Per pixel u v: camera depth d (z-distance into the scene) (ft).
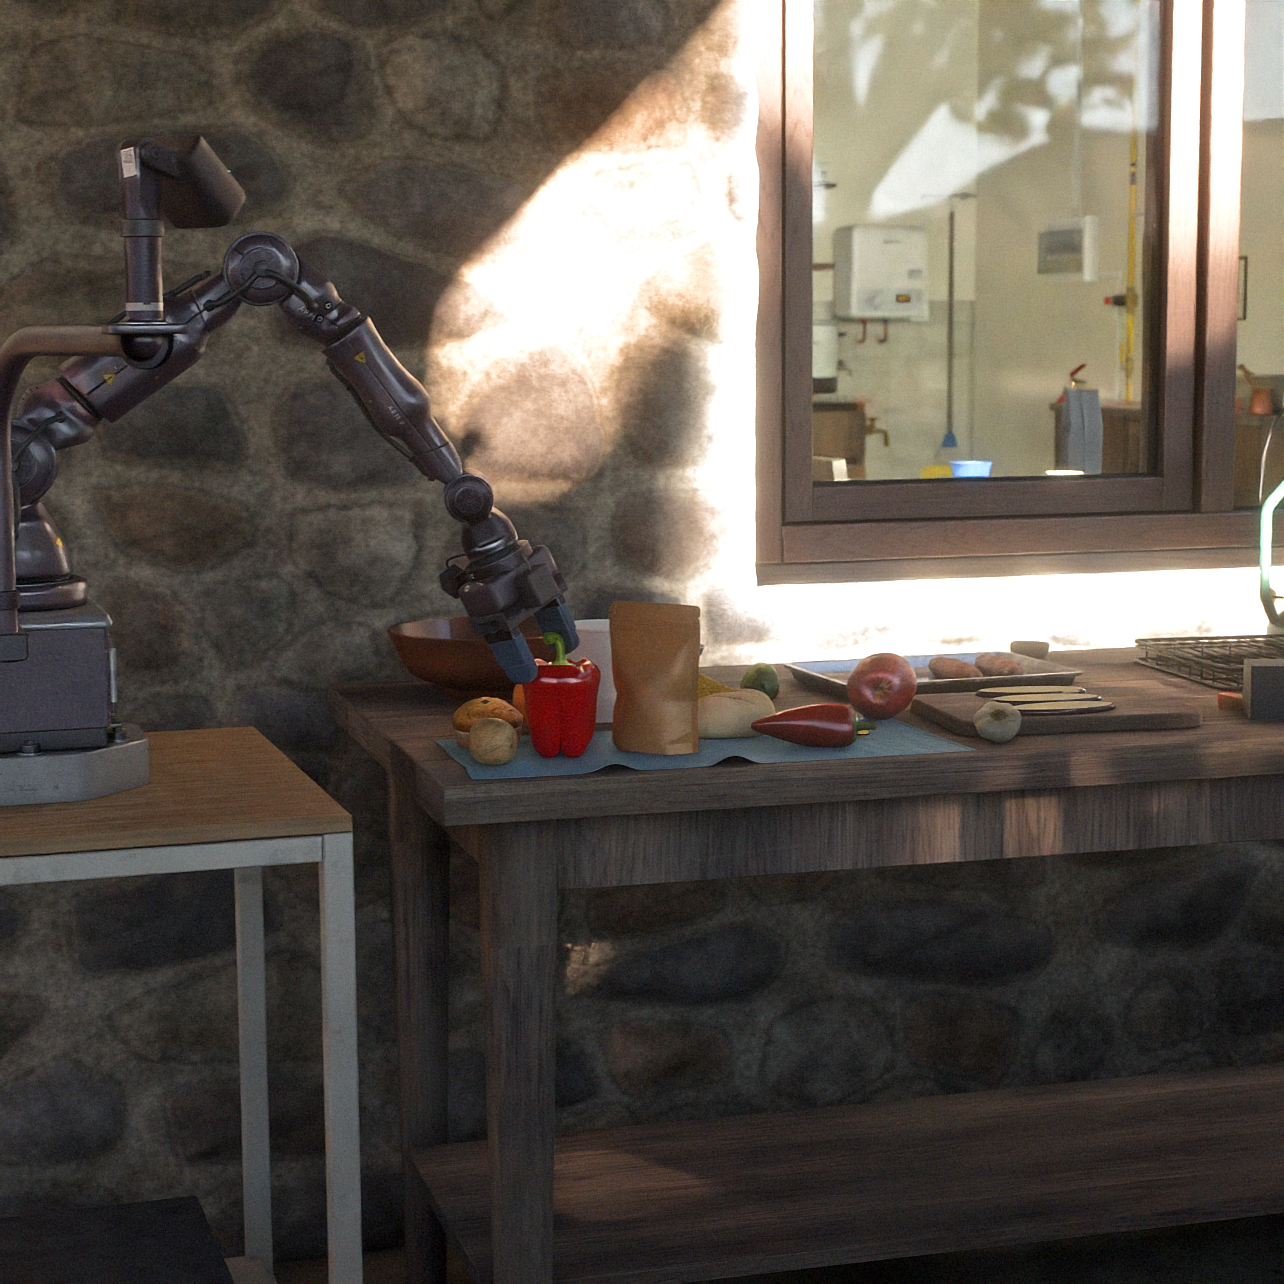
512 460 10.297
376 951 10.419
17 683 7.552
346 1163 7.489
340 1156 7.481
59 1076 10.103
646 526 10.495
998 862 11.149
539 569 8.047
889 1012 11.126
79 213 9.734
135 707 10.047
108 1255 8.332
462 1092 10.577
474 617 8.117
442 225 10.102
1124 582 11.191
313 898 10.328
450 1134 10.585
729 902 10.857
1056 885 11.279
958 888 11.138
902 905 11.067
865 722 8.937
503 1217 8.231
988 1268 10.328
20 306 9.682
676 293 10.402
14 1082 10.086
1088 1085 10.658
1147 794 8.756
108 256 9.795
